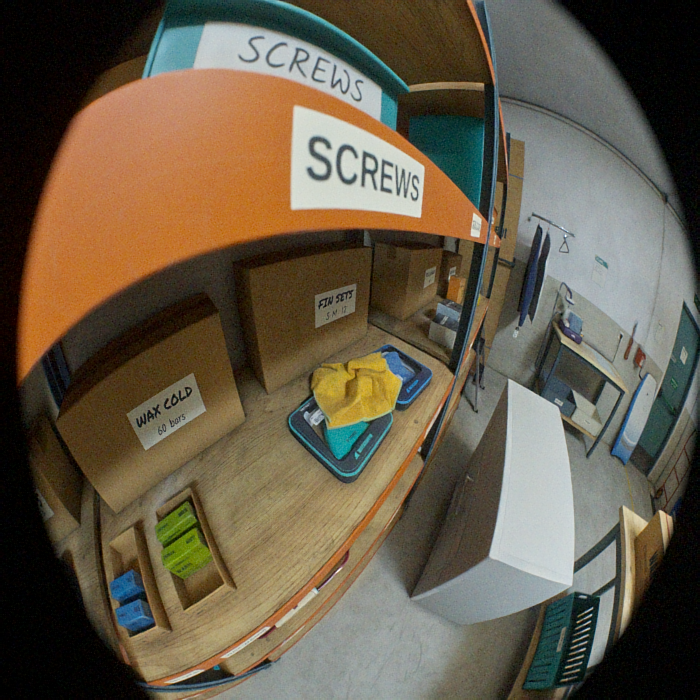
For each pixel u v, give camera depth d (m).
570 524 0.282
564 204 1.113
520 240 1.654
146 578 0.089
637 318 0.631
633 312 0.677
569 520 0.293
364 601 0.706
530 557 0.272
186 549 0.149
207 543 0.182
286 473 0.340
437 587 0.501
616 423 1.004
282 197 0.053
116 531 0.108
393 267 0.807
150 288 0.284
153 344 0.211
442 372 0.610
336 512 0.298
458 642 0.468
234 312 0.499
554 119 0.744
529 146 1.145
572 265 1.264
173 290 0.338
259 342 0.420
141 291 0.265
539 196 1.309
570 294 1.277
